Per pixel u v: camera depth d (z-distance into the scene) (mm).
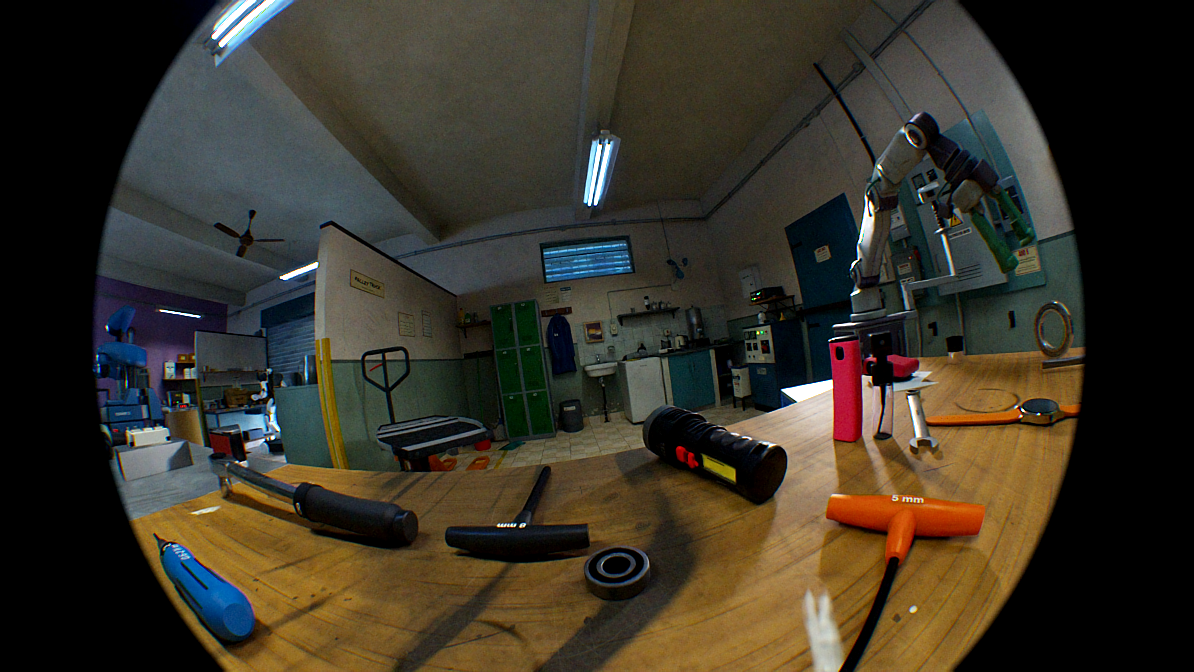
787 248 2710
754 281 3293
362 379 1647
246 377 2807
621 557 125
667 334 4154
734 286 3956
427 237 3743
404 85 1468
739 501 168
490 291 4027
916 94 655
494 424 3876
